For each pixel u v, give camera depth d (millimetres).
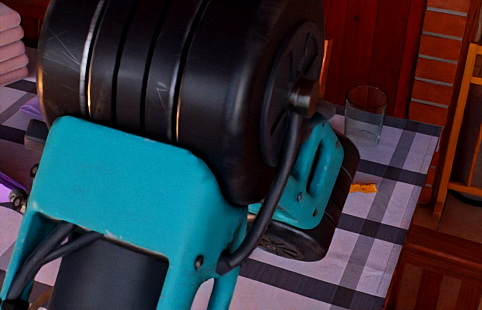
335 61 2356
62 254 298
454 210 2471
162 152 282
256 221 311
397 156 1344
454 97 2489
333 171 488
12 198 715
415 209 1224
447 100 2264
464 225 2409
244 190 294
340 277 1088
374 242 1152
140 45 279
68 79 292
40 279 1070
